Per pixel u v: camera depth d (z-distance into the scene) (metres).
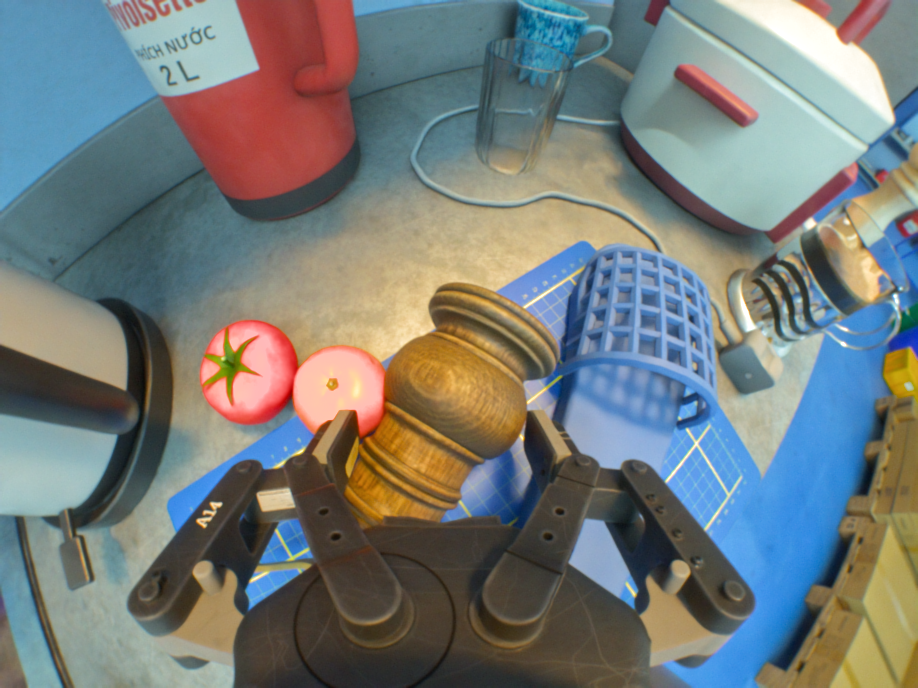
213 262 0.213
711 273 0.230
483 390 0.114
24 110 0.106
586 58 0.286
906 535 0.561
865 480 0.897
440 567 0.060
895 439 0.817
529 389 0.184
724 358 0.193
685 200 0.242
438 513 0.120
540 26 0.250
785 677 0.528
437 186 0.237
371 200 0.237
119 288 0.203
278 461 0.163
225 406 0.136
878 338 1.257
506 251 0.223
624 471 0.087
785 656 0.632
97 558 0.127
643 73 0.213
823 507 0.868
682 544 0.056
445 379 0.114
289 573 0.141
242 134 0.148
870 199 0.146
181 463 0.160
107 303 0.175
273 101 0.140
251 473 0.085
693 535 0.058
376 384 0.150
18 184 0.134
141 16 0.072
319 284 0.208
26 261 0.169
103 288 0.203
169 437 0.165
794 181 0.159
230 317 0.197
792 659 0.620
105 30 0.111
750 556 0.821
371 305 0.203
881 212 0.140
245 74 0.118
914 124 1.461
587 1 0.309
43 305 0.096
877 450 0.876
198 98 0.119
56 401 0.066
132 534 0.138
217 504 0.069
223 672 0.114
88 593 0.116
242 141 0.152
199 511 0.066
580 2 0.300
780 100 0.122
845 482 0.903
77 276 0.208
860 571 0.591
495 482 0.165
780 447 0.983
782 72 0.110
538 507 0.069
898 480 0.683
